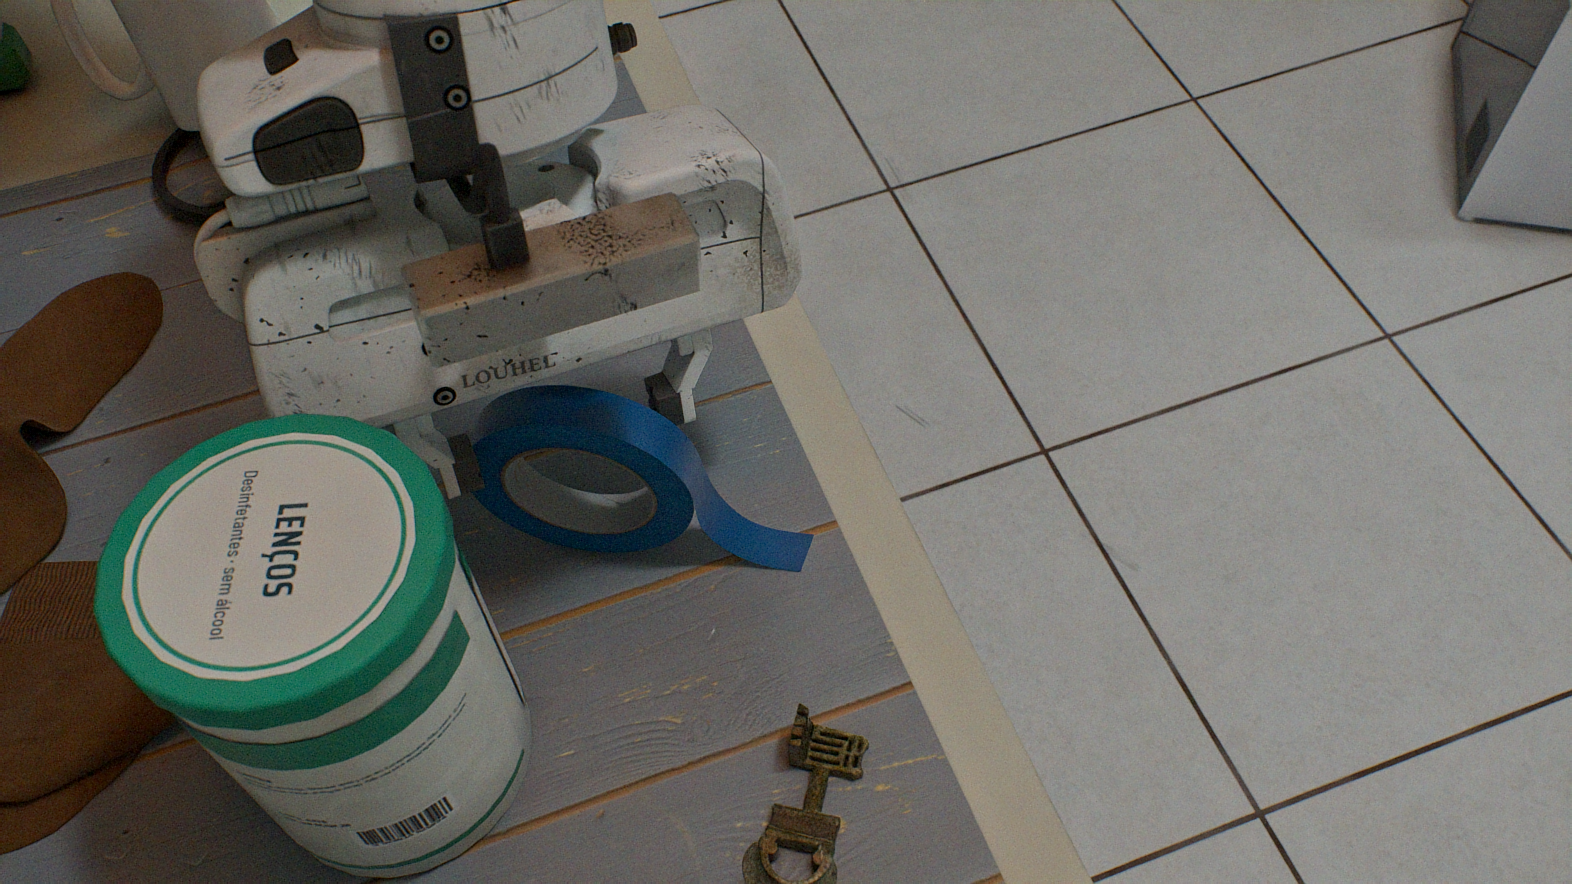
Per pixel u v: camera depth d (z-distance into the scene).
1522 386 1.596
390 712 0.422
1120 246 1.738
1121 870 1.290
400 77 0.402
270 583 0.409
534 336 0.433
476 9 0.401
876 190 1.807
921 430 1.584
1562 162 1.637
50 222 0.720
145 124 0.764
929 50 1.962
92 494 0.622
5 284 0.696
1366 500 1.514
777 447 0.627
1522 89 1.585
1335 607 1.440
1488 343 1.633
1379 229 1.741
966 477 1.545
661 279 0.437
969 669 0.563
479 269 0.420
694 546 0.598
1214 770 1.343
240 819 0.534
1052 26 1.984
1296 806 1.321
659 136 0.493
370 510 0.423
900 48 1.966
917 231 1.763
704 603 0.582
